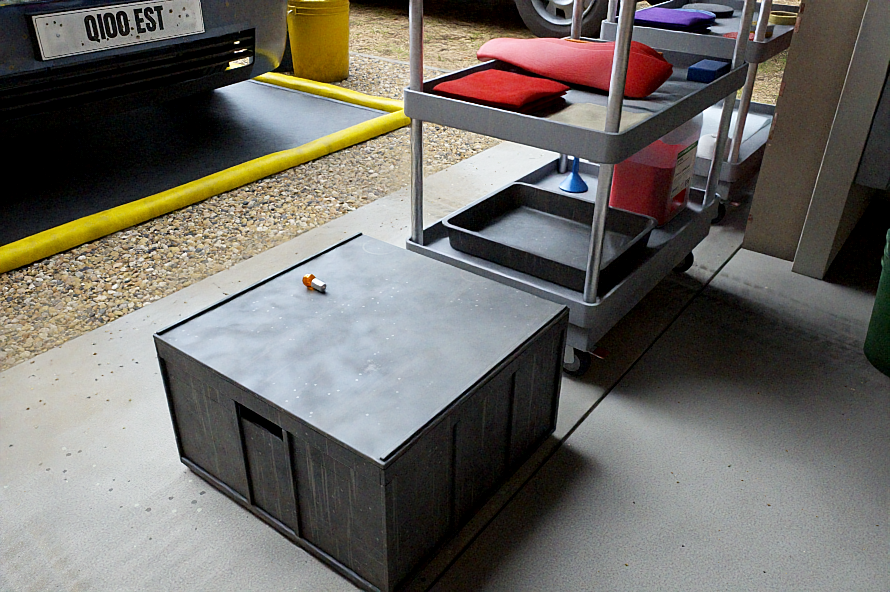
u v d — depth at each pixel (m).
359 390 0.993
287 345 1.084
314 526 1.048
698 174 2.041
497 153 2.639
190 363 1.067
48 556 1.078
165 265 1.869
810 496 1.201
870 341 1.523
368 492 0.925
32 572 1.053
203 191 2.230
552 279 1.453
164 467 1.240
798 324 1.661
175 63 2.320
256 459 1.074
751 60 1.841
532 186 1.747
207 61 2.454
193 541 1.105
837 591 1.042
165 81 2.611
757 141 2.255
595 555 1.092
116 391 1.417
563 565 1.075
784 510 1.174
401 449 0.893
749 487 1.217
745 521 1.153
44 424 1.331
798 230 1.887
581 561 1.082
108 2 2.070
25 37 1.925
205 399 1.097
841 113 1.669
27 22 1.912
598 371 1.495
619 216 1.636
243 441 1.073
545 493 1.199
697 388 1.449
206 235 2.035
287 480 1.042
